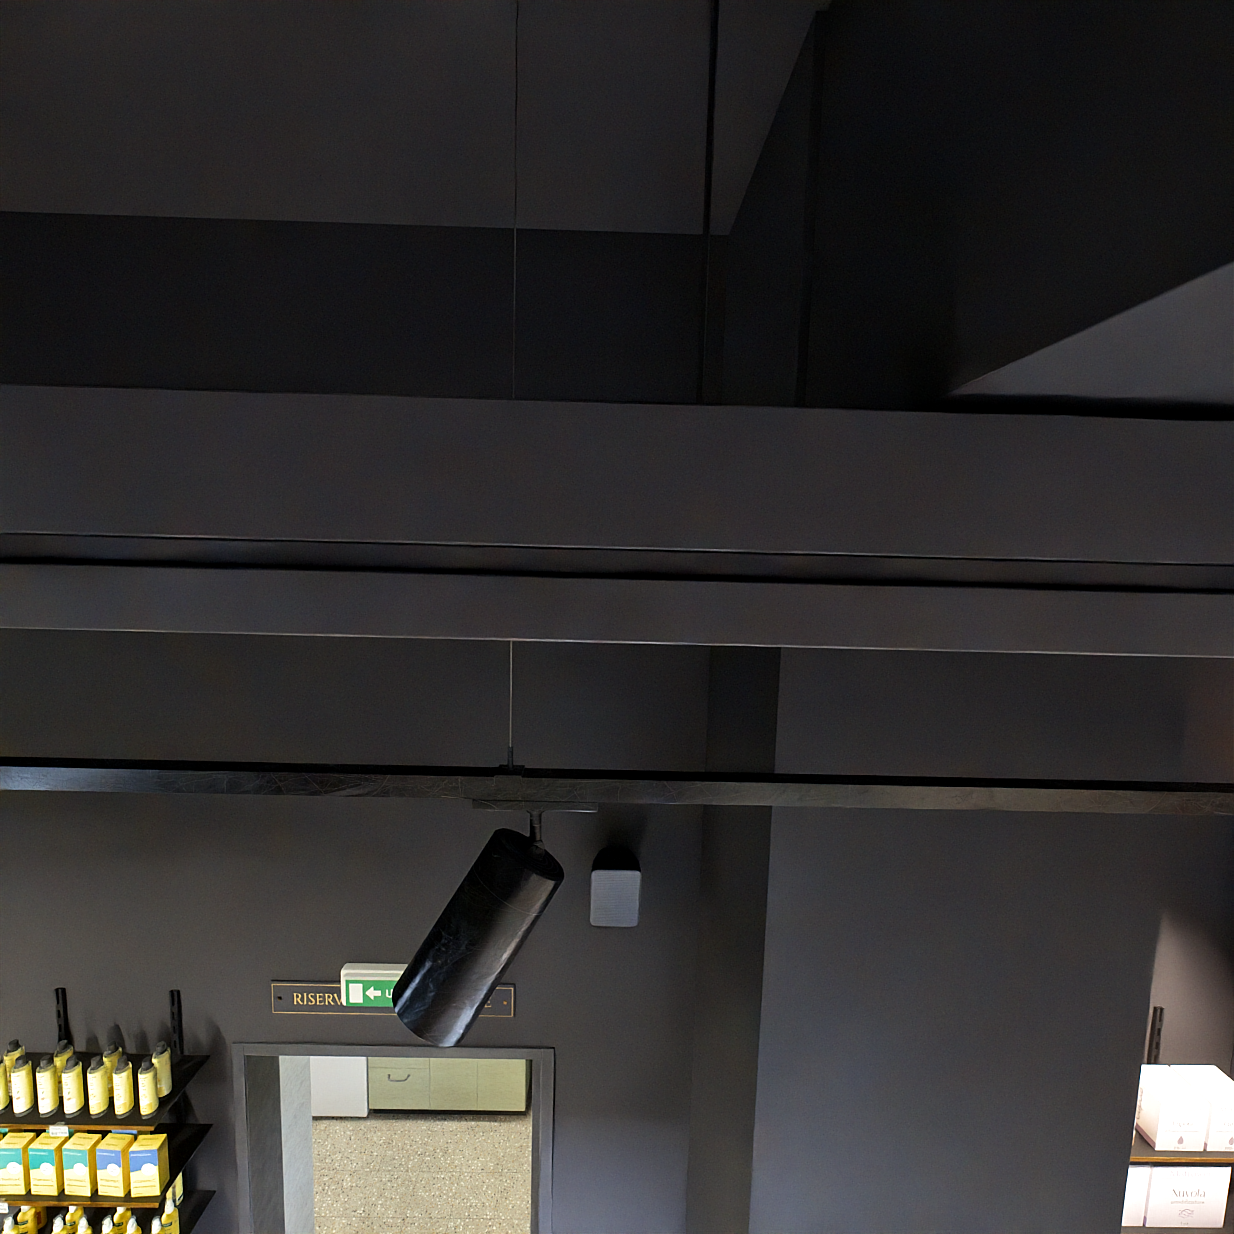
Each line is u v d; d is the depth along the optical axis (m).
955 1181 1.230
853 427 0.608
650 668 1.856
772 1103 1.208
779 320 1.174
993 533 0.621
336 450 0.605
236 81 1.195
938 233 0.641
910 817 1.149
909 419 0.608
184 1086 1.841
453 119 1.286
